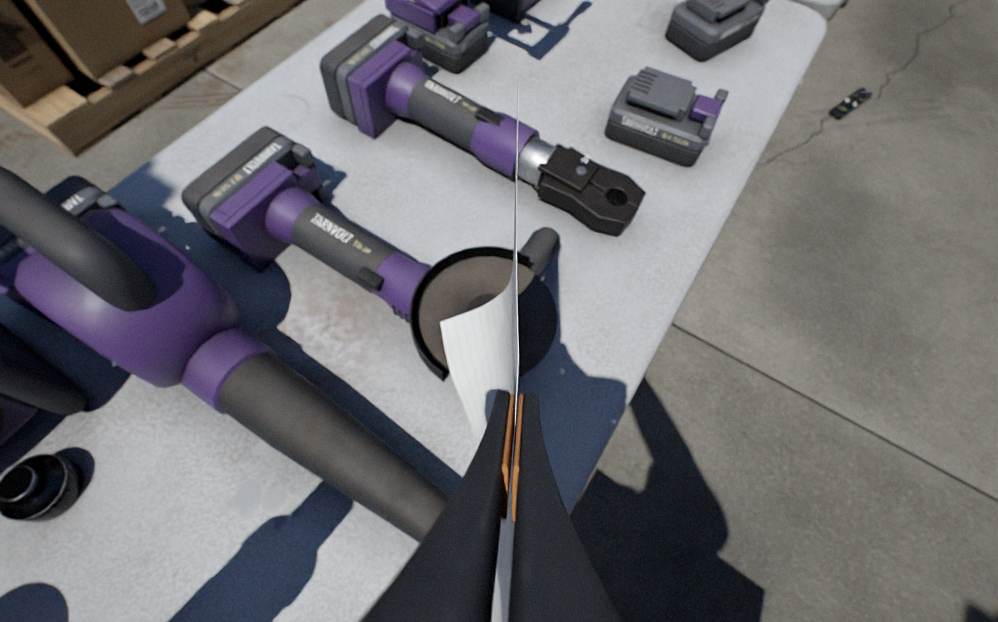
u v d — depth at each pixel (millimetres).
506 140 536
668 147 582
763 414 1216
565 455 432
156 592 376
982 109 1769
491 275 426
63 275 341
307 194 489
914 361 1294
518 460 98
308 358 469
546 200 548
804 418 1214
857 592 1039
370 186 570
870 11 2038
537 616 67
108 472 416
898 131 1704
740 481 1140
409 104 570
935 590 1045
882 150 1659
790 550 1074
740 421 1207
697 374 1262
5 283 411
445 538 79
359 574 385
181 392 450
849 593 1038
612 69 680
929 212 1536
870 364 1287
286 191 478
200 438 431
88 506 403
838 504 1121
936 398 1248
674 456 1163
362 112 573
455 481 419
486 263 432
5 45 1362
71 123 1492
